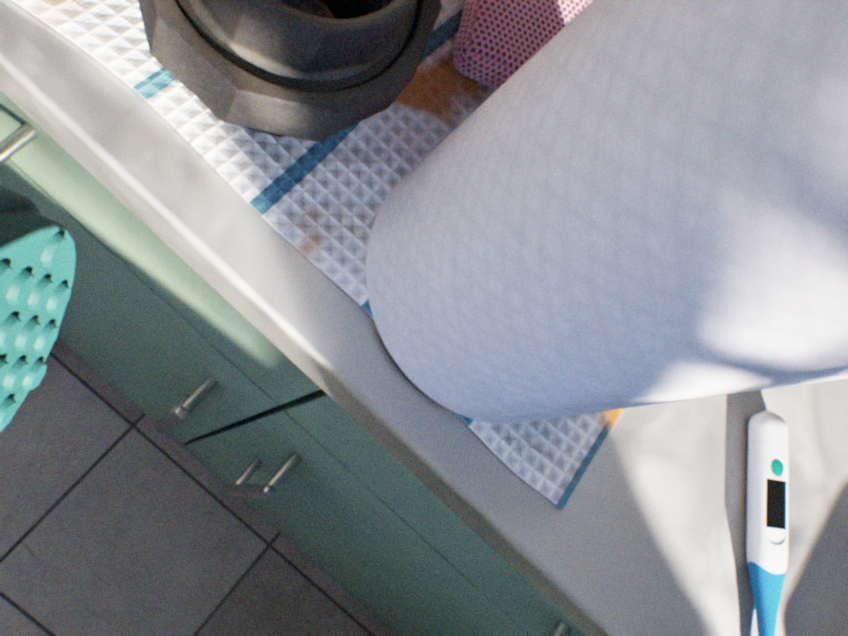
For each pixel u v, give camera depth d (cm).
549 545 34.7
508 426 34.7
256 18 25.2
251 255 32.0
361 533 68.1
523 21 36.2
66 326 87.8
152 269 46.9
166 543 108.7
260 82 27.0
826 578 40.4
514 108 22.8
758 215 15.4
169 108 31.5
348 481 56.2
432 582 64.4
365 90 28.4
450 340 28.3
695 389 22.6
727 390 22.3
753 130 14.7
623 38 17.9
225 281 32.0
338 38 25.7
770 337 17.8
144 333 62.9
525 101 22.1
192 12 26.7
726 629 37.5
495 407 31.0
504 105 23.7
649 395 24.0
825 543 40.8
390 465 46.0
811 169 14.0
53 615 102.1
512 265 23.0
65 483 105.3
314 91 27.7
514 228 22.3
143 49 31.5
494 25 35.5
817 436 41.9
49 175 45.8
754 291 16.8
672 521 37.4
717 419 39.5
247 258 31.9
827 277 15.2
